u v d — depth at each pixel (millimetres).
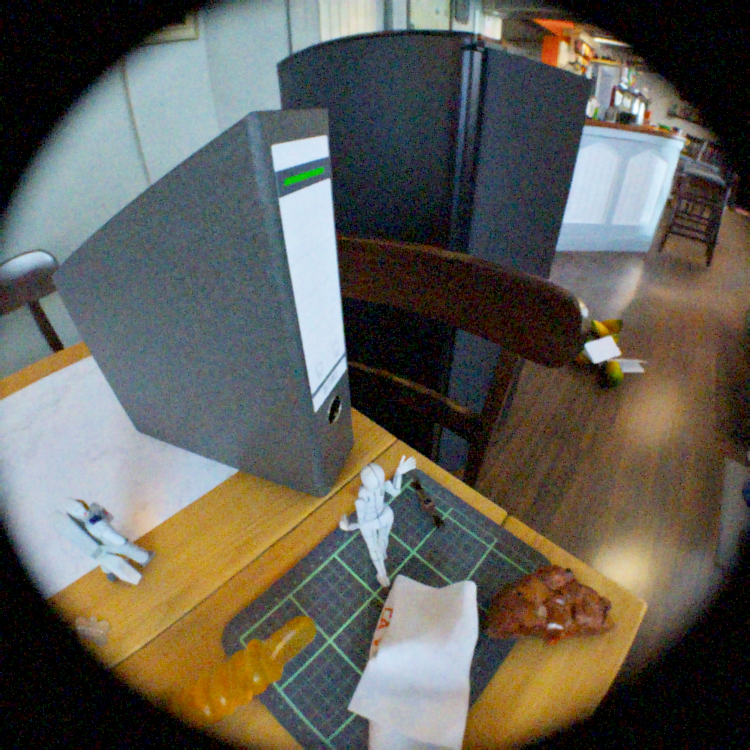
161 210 203
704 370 1713
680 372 1703
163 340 285
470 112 490
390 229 677
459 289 518
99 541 254
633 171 2707
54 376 522
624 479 1221
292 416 288
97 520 245
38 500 343
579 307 406
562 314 420
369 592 285
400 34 472
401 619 248
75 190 1016
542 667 236
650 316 2160
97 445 411
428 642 221
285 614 270
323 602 279
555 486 1213
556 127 674
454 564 303
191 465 391
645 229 3023
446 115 501
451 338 778
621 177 2720
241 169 173
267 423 307
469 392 969
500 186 629
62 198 993
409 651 217
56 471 376
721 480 1181
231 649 247
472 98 479
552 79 590
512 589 264
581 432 1408
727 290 2529
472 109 490
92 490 359
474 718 212
